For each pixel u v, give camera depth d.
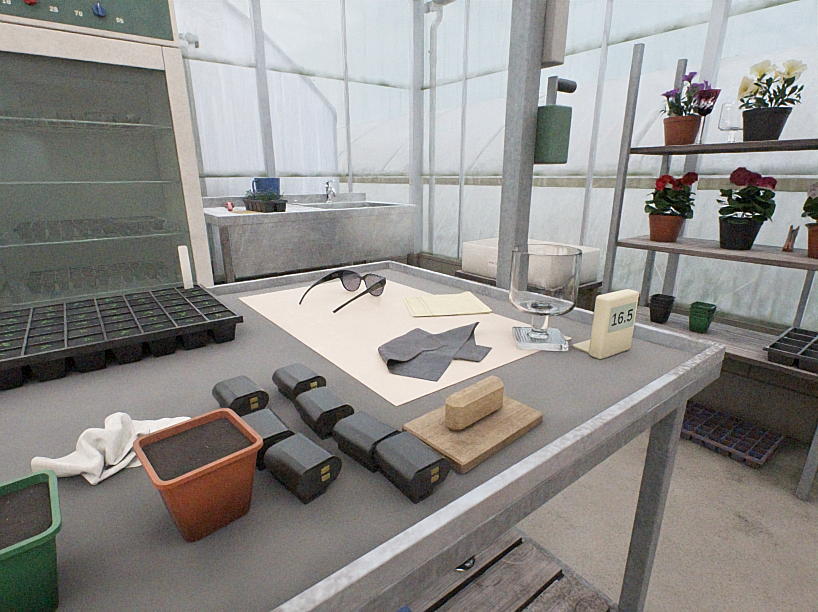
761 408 1.912
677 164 3.728
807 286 1.728
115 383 0.604
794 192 3.017
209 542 0.341
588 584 0.928
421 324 0.832
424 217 5.761
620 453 1.751
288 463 0.385
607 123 4.601
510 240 1.002
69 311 0.774
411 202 3.506
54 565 0.276
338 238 2.442
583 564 1.254
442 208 5.570
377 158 7.530
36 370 0.594
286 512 0.371
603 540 1.336
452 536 0.340
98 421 0.510
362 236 2.534
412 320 0.855
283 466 0.385
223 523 0.353
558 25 0.880
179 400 0.557
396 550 0.306
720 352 0.657
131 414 0.525
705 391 2.079
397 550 0.306
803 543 1.321
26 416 0.522
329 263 2.444
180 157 1.778
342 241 2.461
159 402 0.553
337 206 2.955
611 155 4.238
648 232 3.596
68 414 0.526
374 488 0.399
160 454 0.344
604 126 4.593
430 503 0.380
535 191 4.628
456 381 0.602
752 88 1.510
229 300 1.004
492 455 0.445
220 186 3.870
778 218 3.010
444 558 0.340
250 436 0.363
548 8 0.880
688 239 1.916
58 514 0.276
